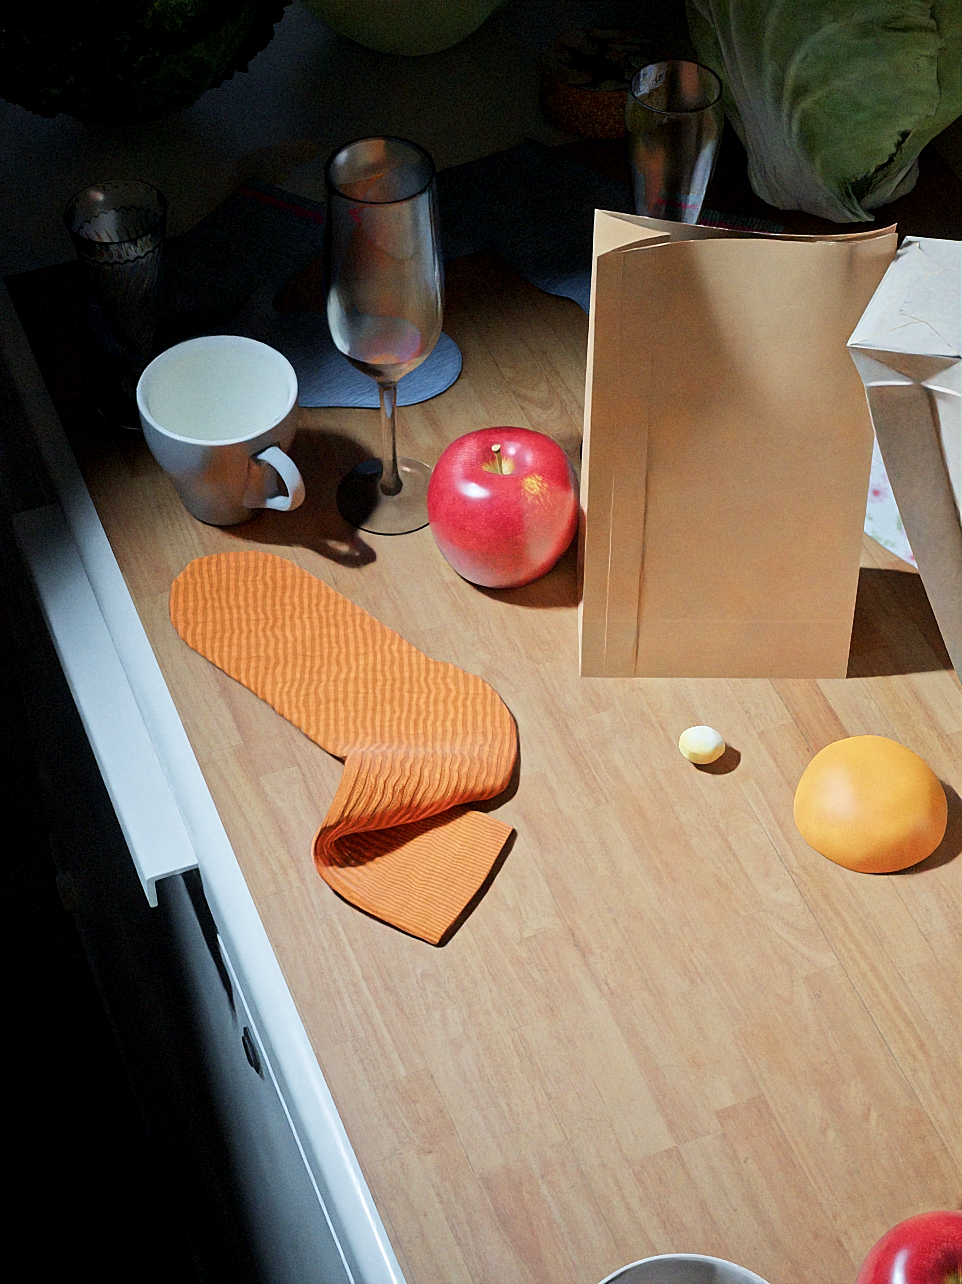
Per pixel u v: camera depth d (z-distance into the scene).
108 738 1.291
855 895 1.200
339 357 1.443
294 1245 1.325
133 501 1.371
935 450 1.138
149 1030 1.806
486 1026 1.152
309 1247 1.266
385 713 1.267
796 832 1.225
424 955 1.177
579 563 1.336
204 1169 1.693
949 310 1.102
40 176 1.557
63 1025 2.176
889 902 1.197
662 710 1.275
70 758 1.820
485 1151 1.109
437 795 1.214
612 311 1.140
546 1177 1.101
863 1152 1.110
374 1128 1.117
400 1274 1.073
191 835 1.241
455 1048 1.144
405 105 1.605
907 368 1.098
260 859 1.213
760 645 1.274
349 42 1.649
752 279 1.141
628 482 1.205
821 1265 1.074
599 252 1.159
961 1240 1.005
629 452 1.193
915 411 1.121
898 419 1.123
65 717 1.768
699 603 1.257
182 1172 1.866
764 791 1.241
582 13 1.670
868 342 1.098
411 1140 1.113
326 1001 1.160
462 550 1.295
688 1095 1.128
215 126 1.590
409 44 1.583
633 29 1.606
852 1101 1.126
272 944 1.181
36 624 1.788
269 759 1.254
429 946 1.180
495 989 1.165
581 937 1.184
